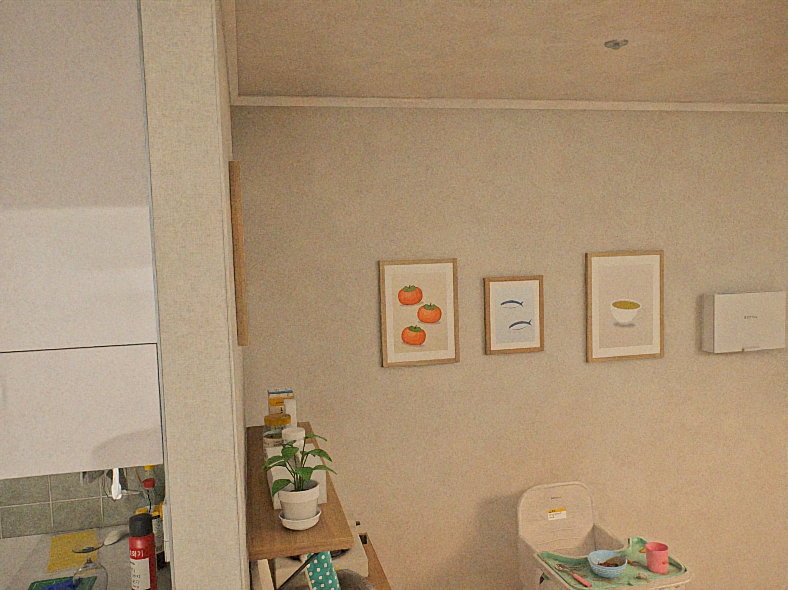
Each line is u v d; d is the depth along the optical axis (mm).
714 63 2128
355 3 1497
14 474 913
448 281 2571
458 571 2682
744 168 2839
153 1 908
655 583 2074
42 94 889
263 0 1461
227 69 1898
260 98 2373
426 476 2625
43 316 907
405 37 1756
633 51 1960
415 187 2538
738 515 2951
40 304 906
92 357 924
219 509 974
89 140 905
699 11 1626
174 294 940
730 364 2889
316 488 1339
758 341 2815
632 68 2158
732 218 2843
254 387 2458
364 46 1824
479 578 2704
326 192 2467
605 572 2107
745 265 2872
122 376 934
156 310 935
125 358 934
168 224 932
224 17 1472
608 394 2773
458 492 2659
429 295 2558
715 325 2765
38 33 883
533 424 2709
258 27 1638
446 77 2197
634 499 2833
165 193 928
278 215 2435
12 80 880
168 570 2042
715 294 2770
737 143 2823
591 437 2769
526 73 2178
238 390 1270
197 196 938
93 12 895
